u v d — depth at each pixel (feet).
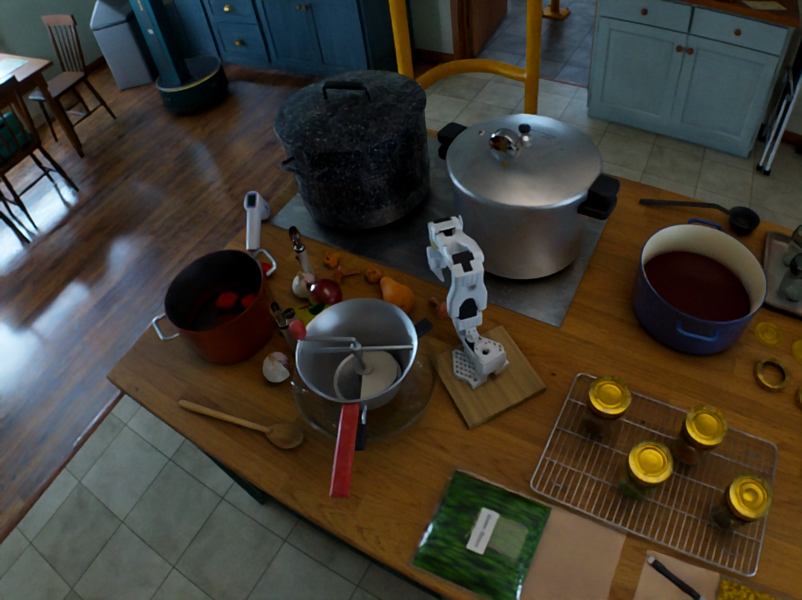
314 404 3.257
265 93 12.248
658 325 3.228
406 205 4.162
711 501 2.636
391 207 4.069
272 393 3.328
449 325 3.583
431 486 2.860
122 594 5.067
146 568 5.273
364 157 3.636
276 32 11.744
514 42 12.981
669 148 9.585
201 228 9.090
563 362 3.320
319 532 5.530
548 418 3.075
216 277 3.782
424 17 11.779
